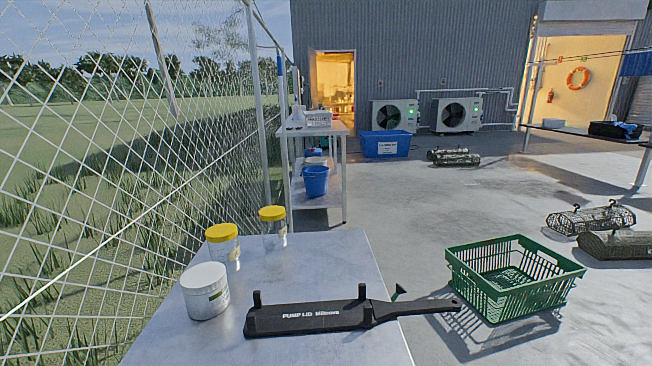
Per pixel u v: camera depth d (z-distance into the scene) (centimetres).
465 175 391.2
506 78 727.2
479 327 145.1
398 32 677.6
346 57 1274.9
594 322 146.1
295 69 475.0
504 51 706.2
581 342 135.1
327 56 1268.0
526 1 674.3
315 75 657.9
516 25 691.5
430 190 338.4
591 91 822.8
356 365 40.8
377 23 668.0
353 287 56.9
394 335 45.6
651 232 199.6
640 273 182.3
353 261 65.5
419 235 236.5
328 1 645.0
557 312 153.2
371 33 674.2
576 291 168.2
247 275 61.5
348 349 43.4
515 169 412.4
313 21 657.6
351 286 57.2
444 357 129.5
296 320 48.0
